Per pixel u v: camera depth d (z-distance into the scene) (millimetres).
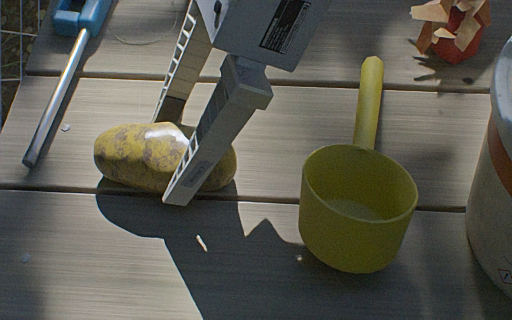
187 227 412
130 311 379
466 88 481
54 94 467
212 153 375
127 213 420
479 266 392
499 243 359
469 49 495
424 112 467
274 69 494
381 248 355
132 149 409
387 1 538
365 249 353
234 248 403
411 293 382
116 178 419
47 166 445
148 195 434
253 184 432
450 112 466
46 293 387
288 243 404
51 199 427
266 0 320
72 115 472
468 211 400
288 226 411
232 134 365
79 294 386
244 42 333
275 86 485
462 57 494
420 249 400
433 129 457
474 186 384
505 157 327
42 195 429
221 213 418
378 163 399
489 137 349
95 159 422
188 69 419
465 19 486
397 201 392
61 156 450
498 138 332
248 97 338
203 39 408
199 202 424
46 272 396
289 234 408
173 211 420
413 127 459
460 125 459
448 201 421
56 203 425
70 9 540
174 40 515
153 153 408
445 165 439
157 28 524
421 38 493
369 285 386
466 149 446
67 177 439
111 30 524
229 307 380
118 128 423
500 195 342
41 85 490
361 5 536
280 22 331
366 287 385
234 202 423
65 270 396
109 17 533
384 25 521
